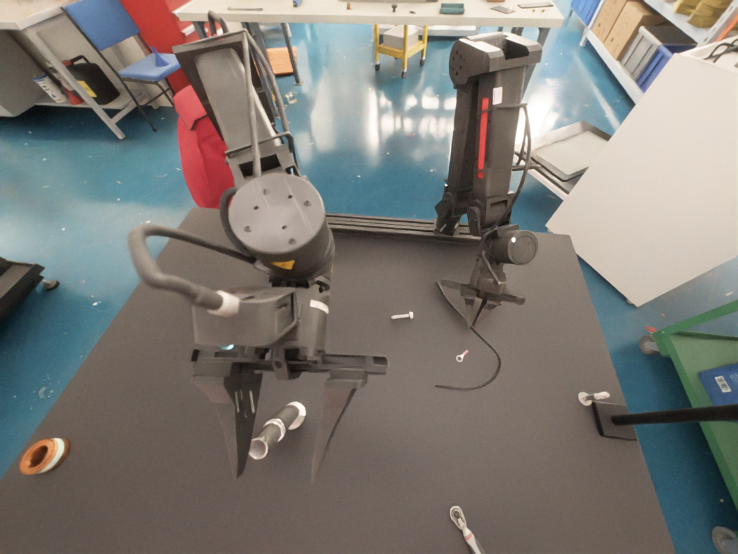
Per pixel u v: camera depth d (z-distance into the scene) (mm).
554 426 497
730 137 891
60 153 2273
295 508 442
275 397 534
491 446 482
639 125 1088
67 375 1280
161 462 480
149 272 93
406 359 568
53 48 2358
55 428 513
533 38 3416
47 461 463
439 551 411
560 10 3978
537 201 1841
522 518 429
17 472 477
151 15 2079
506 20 1323
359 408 520
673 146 1022
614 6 2765
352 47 3387
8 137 2427
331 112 2539
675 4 2029
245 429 215
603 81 2754
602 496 442
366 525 429
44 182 2069
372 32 3412
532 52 362
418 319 616
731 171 918
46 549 422
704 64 880
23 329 1413
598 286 1476
